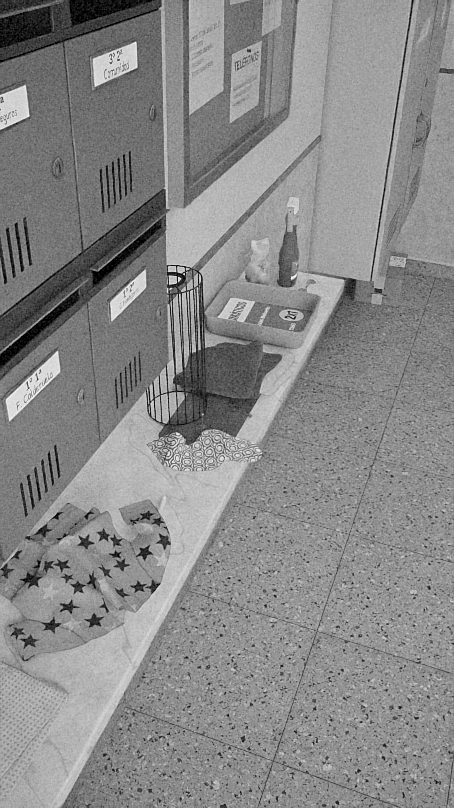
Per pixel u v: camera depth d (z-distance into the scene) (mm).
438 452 2765
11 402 863
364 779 1770
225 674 1988
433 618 2154
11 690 995
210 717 1888
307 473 2651
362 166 2543
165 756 1803
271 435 2821
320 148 2560
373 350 3333
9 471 897
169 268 1560
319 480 2622
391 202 2659
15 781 901
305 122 2324
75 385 1006
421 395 3060
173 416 1509
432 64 2893
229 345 1637
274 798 1729
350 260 2741
